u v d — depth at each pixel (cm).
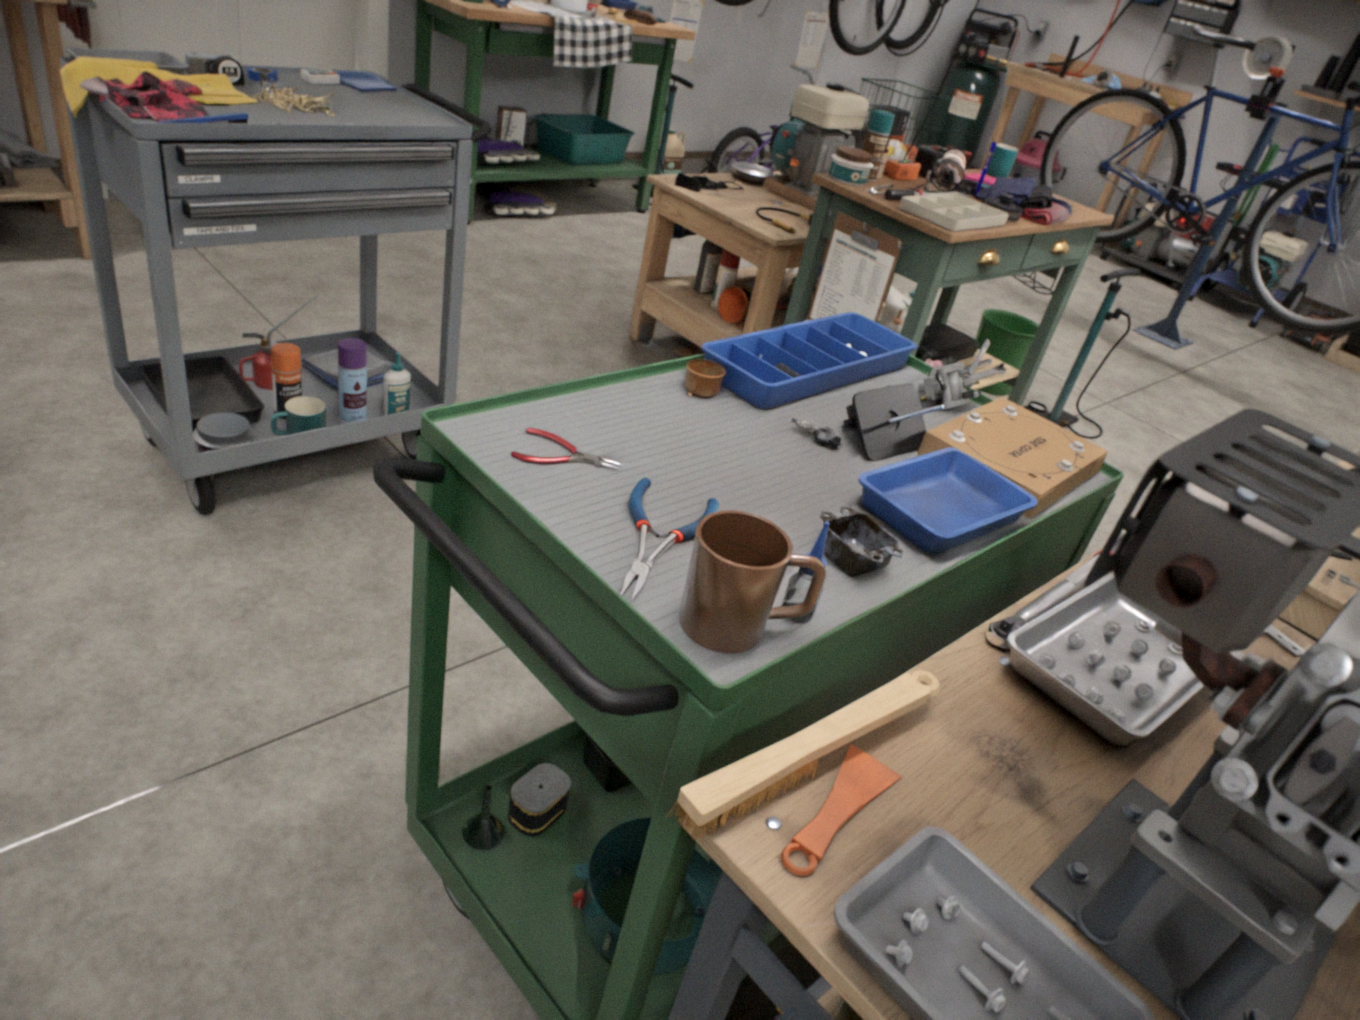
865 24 574.8
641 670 85.6
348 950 136.3
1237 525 40.4
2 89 312.7
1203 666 48.3
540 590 95.4
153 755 156.8
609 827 144.6
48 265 296.3
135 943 131.1
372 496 228.9
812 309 267.5
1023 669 89.1
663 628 79.6
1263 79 523.5
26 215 324.3
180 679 171.1
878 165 260.3
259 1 357.9
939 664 90.3
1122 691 90.8
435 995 133.5
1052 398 370.7
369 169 186.1
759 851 68.3
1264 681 46.3
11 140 309.6
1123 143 551.8
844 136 303.9
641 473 99.7
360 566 206.7
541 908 131.1
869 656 92.5
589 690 72.0
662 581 84.9
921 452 115.8
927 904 66.9
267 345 227.1
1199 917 70.3
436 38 402.4
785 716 85.9
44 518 199.3
